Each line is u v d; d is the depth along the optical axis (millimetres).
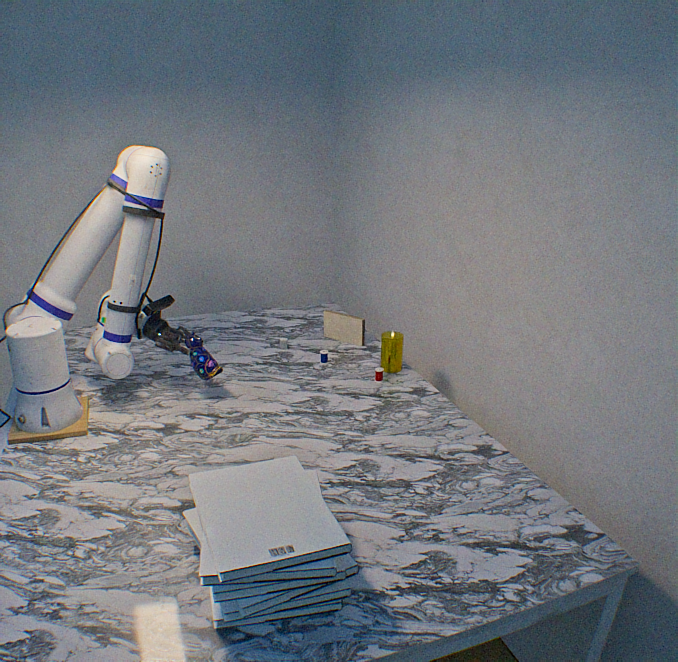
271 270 3187
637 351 1328
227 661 935
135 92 2653
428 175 2177
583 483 1547
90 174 2706
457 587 1117
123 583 1094
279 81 2869
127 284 1696
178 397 1862
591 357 1481
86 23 2466
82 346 2238
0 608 993
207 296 3111
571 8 1361
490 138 1782
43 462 1477
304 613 1042
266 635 995
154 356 2164
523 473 1494
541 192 1593
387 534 1272
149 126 2729
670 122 1150
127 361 1738
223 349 2242
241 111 2857
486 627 1032
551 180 1547
